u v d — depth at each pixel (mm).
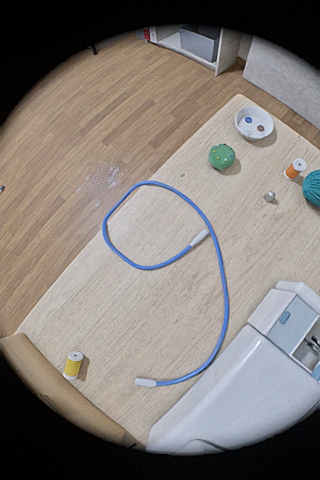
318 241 373
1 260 1109
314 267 365
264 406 247
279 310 274
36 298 1070
